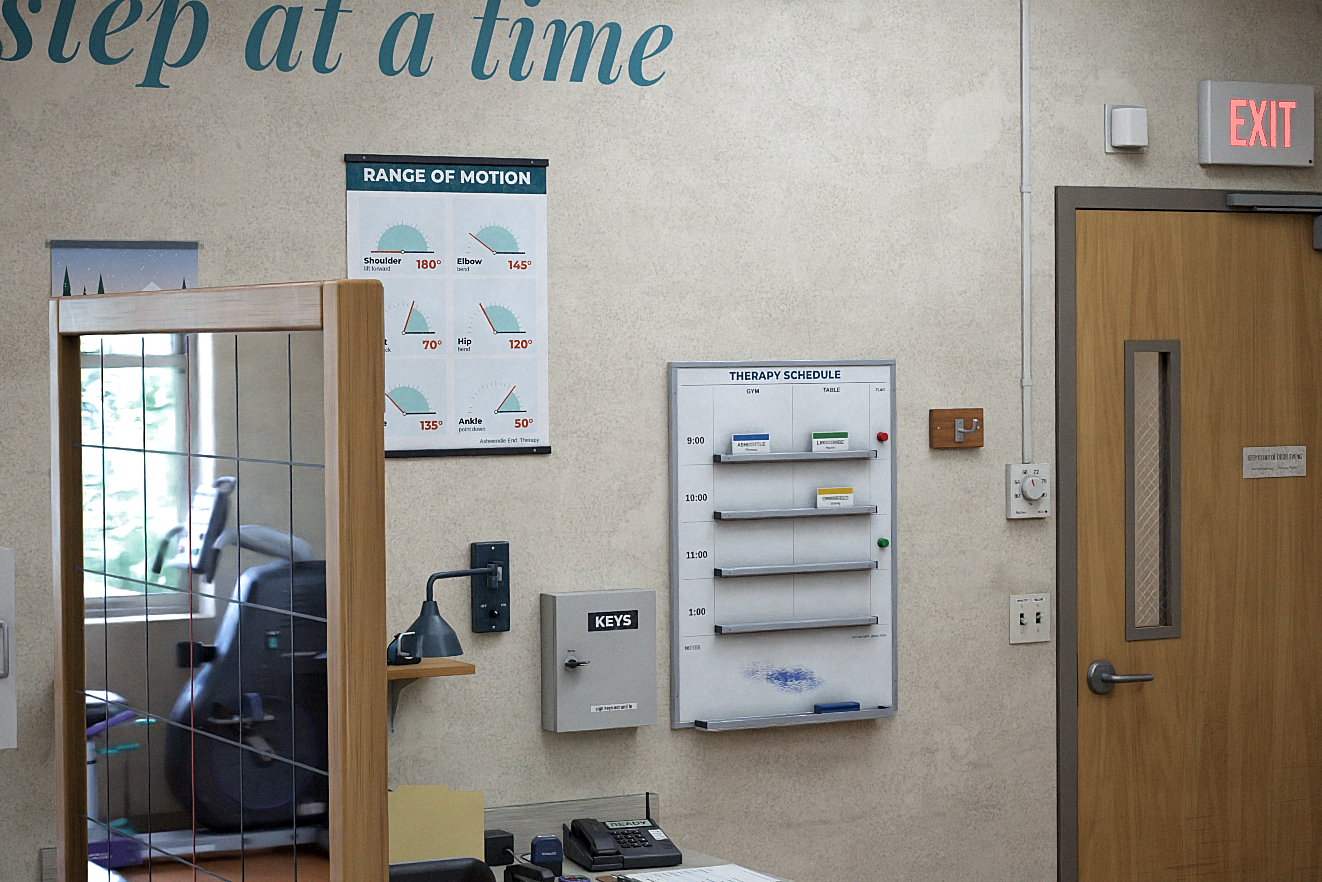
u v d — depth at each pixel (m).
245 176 5.879
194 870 2.126
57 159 5.693
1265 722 7.171
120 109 5.751
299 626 1.934
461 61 6.101
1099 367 6.902
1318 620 7.244
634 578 6.327
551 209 6.209
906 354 6.649
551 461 6.224
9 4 5.640
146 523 2.204
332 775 1.862
